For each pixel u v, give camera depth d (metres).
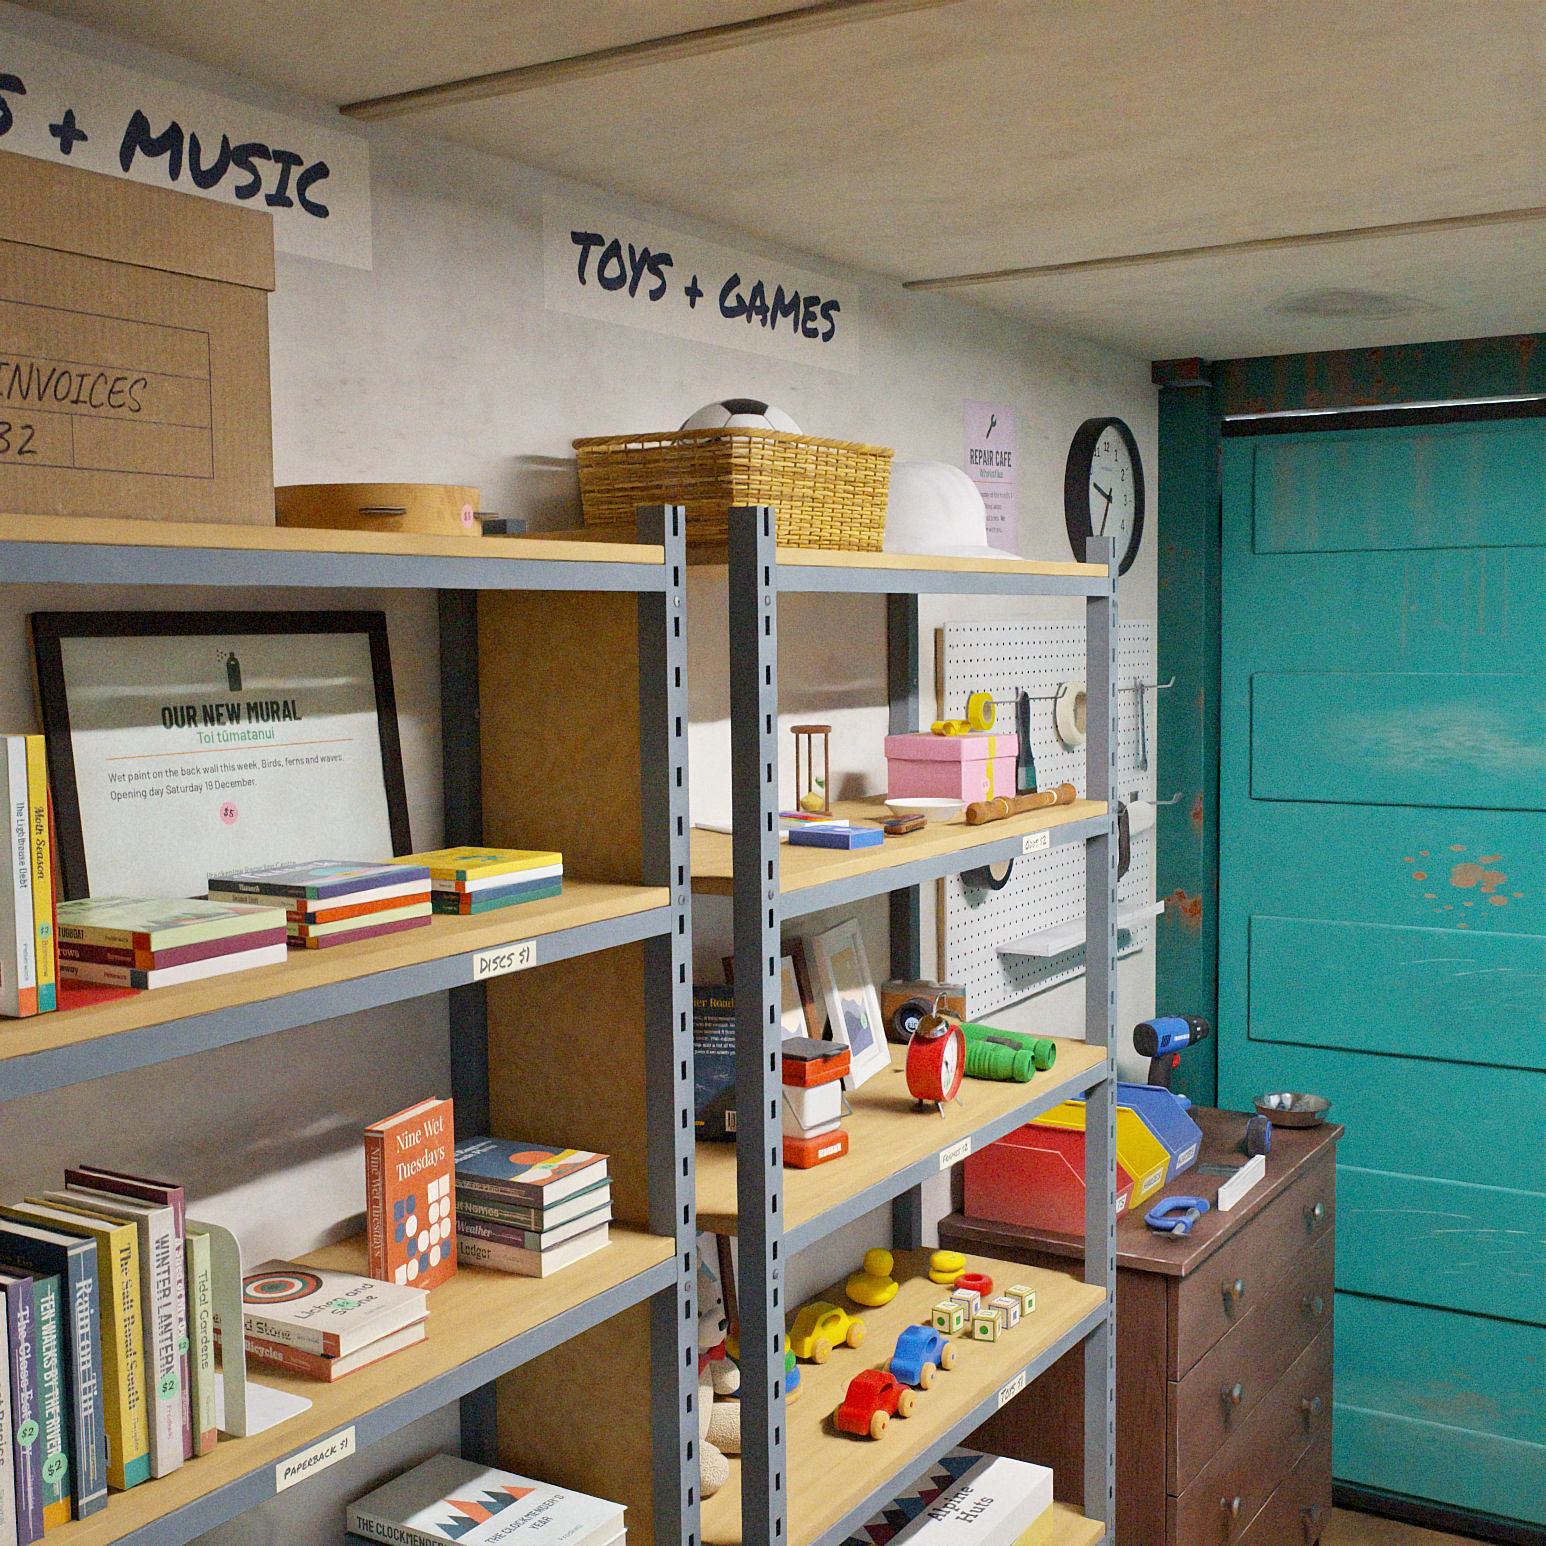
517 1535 1.838
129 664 1.663
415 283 1.976
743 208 2.358
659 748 1.881
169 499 1.368
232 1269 1.447
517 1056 2.036
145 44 1.669
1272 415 3.826
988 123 1.968
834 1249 2.811
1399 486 3.662
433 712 2.022
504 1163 1.873
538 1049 2.020
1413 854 3.715
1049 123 1.971
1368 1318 3.832
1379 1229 3.793
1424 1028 3.716
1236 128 2.001
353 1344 1.579
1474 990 3.660
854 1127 2.328
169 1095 1.735
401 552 1.543
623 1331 1.988
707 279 2.436
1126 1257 2.925
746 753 1.916
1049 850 3.389
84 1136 1.656
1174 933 3.912
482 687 2.023
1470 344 3.547
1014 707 3.239
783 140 2.028
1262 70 1.789
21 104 1.566
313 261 1.852
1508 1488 3.698
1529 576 3.563
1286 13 1.621
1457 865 3.658
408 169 1.961
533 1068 2.026
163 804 1.682
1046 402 3.368
